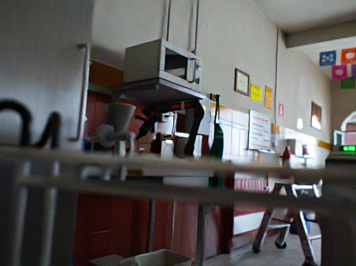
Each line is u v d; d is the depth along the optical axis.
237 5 3.616
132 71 2.037
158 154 2.511
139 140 2.349
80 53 1.199
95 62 2.046
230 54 3.471
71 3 1.171
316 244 3.933
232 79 3.498
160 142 2.532
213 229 3.133
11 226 0.739
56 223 1.112
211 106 3.137
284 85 4.767
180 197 0.634
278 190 3.241
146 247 2.332
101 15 2.098
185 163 0.536
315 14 4.158
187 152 1.988
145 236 2.384
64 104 1.143
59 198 1.123
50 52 1.103
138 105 2.346
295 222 3.046
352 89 6.776
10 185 0.992
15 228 0.738
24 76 1.031
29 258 1.036
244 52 3.738
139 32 2.374
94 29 2.053
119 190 0.672
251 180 3.655
